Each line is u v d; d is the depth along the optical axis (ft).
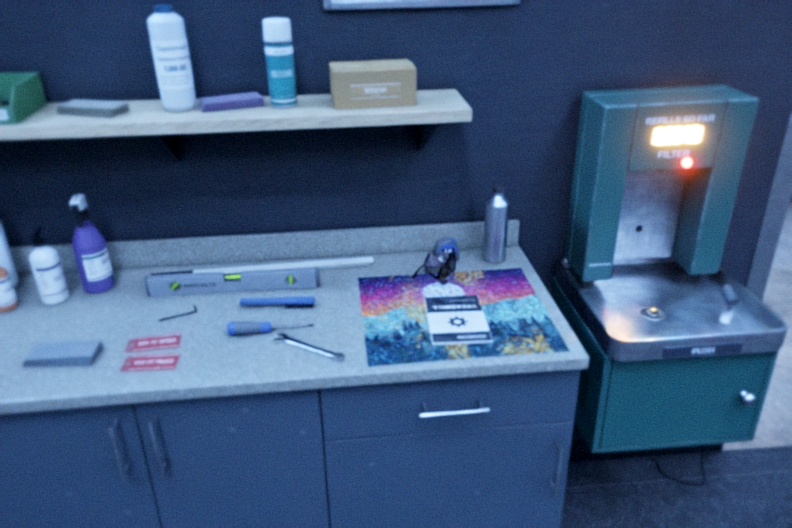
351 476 5.304
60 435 4.839
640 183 6.303
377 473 5.318
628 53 5.916
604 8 5.723
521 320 5.363
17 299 5.808
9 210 5.989
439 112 5.242
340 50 5.653
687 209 6.338
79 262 5.741
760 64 6.086
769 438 8.397
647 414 5.915
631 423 5.944
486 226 6.161
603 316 5.962
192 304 5.679
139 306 5.665
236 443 5.038
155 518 5.287
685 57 5.986
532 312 5.469
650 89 6.007
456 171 6.246
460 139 6.110
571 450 7.966
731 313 5.782
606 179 5.828
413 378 4.833
